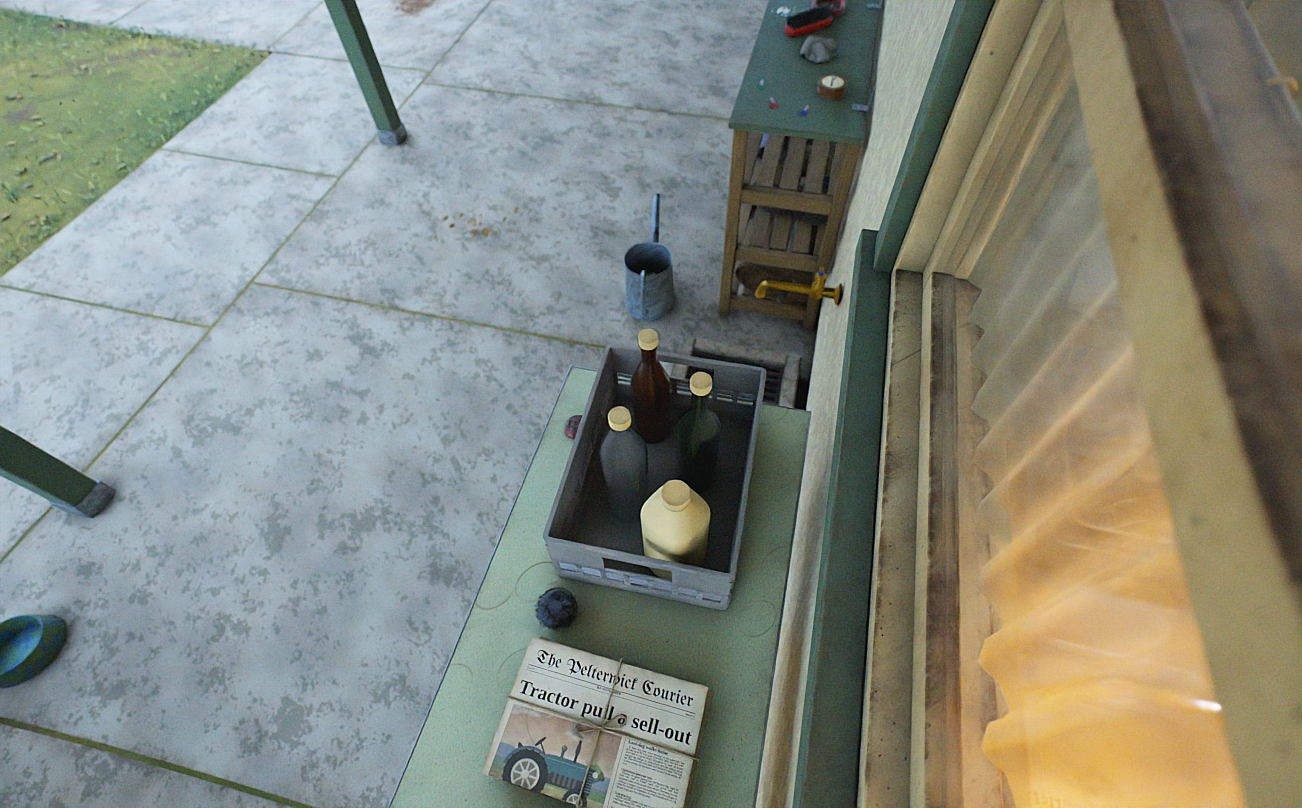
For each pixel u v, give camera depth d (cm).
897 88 132.6
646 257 242.1
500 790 93.6
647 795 86.6
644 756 89.3
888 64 163.8
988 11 71.2
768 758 122.5
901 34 145.6
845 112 180.9
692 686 94.4
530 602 109.4
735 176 194.6
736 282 242.7
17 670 172.8
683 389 125.9
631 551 112.8
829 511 81.6
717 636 105.5
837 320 161.6
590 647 104.9
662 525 93.5
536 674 95.8
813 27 205.9
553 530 101.9
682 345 223.1
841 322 155.0
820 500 121.1
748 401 124.2
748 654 103.7
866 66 194.7
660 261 242.4
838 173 202.1
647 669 102.8
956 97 79.2
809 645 101.5
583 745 90.2
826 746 64.9
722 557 111.8
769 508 118.4
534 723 92.0
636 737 90.7
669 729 91.2
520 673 95.9
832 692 67.8
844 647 70.4
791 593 140.5
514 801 92.8
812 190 197.5
